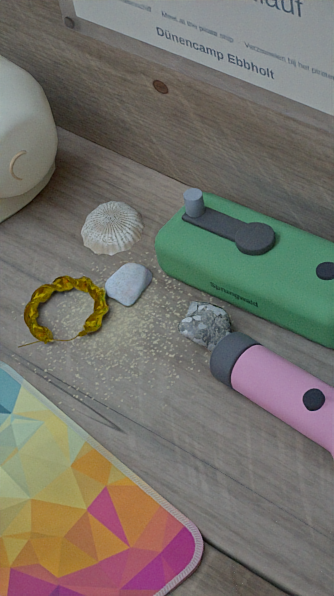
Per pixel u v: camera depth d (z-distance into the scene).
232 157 0.716
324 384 0.614
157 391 0.664
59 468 0.635
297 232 0.682
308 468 0.617
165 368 0.674
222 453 0.631
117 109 0.764
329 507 0.600
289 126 0.662
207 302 0.681
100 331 0.699
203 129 0.717
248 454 0.628
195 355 0.677
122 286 0.711
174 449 0.637
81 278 0.718
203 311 0.675
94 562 0.595
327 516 0.597
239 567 0.585
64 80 0.782
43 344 0.698
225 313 0.676
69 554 0.600
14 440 0.652
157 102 0.730
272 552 0.588
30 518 0.617
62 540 0.606
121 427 0.651
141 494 0.617
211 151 0.726
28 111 0.709
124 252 0.738
